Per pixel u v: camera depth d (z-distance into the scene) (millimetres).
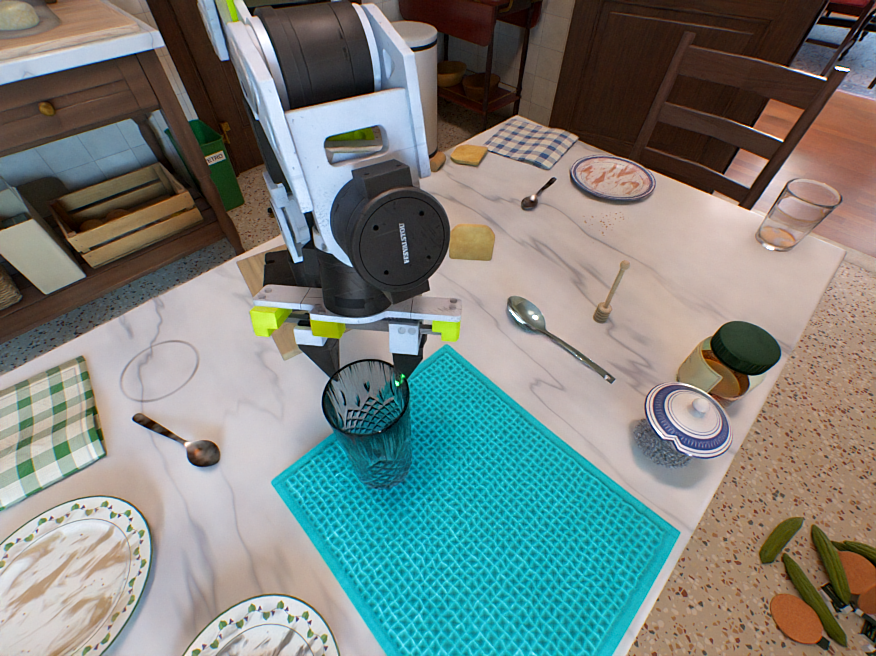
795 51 1602
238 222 1966
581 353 546
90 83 1106
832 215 2031
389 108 219
